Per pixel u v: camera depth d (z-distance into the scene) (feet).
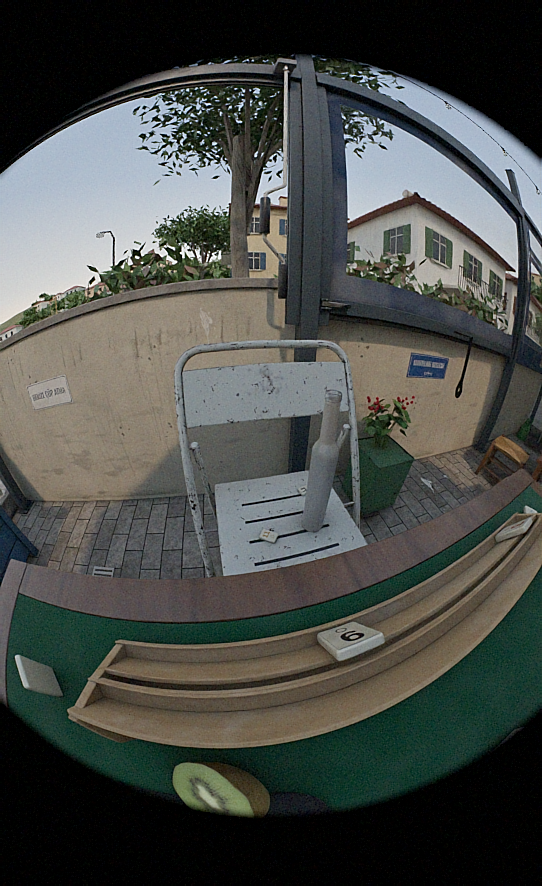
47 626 0.249
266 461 3.854
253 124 4.683
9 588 0.264
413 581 0.482
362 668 0.226
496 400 4.404
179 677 0.217
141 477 3.471
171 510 3.560
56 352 2.070
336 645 0.271
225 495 2.016
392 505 3.707
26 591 0.297
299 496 2.025
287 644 0.341
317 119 0.791
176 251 3.820
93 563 2.416
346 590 0.486
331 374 1.834
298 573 0.538
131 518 3.300
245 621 0.422
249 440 3.559
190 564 2.742
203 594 0.471
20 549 1.791
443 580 0.423
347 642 0.271
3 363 1.717
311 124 0.864
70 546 2.533
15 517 2.564
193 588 0.482
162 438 3.198
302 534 1.667
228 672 0.251
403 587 0.472
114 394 2.661
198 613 0.425
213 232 25.762
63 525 2.839
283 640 0.346
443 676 0.221
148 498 3.742
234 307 2.491
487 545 0.474
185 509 3.609
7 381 1.884
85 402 2.578
